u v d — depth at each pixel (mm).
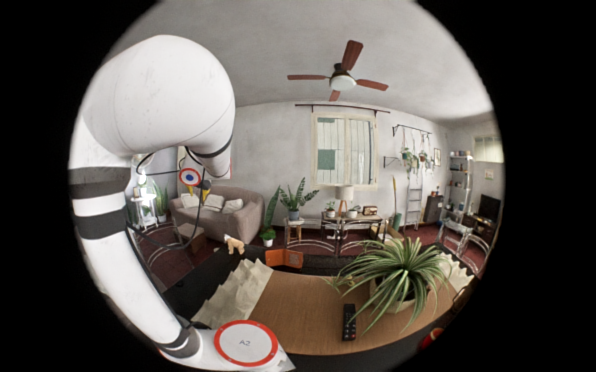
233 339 102
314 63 1157
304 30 667
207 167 250
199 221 1772
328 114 2142
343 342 163
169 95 51
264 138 2409
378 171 2070
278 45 883
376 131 2002
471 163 824
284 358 117
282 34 729
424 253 277
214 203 2230
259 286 456
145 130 52
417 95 1117
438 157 1683
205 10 266
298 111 2245
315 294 413
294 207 2048
